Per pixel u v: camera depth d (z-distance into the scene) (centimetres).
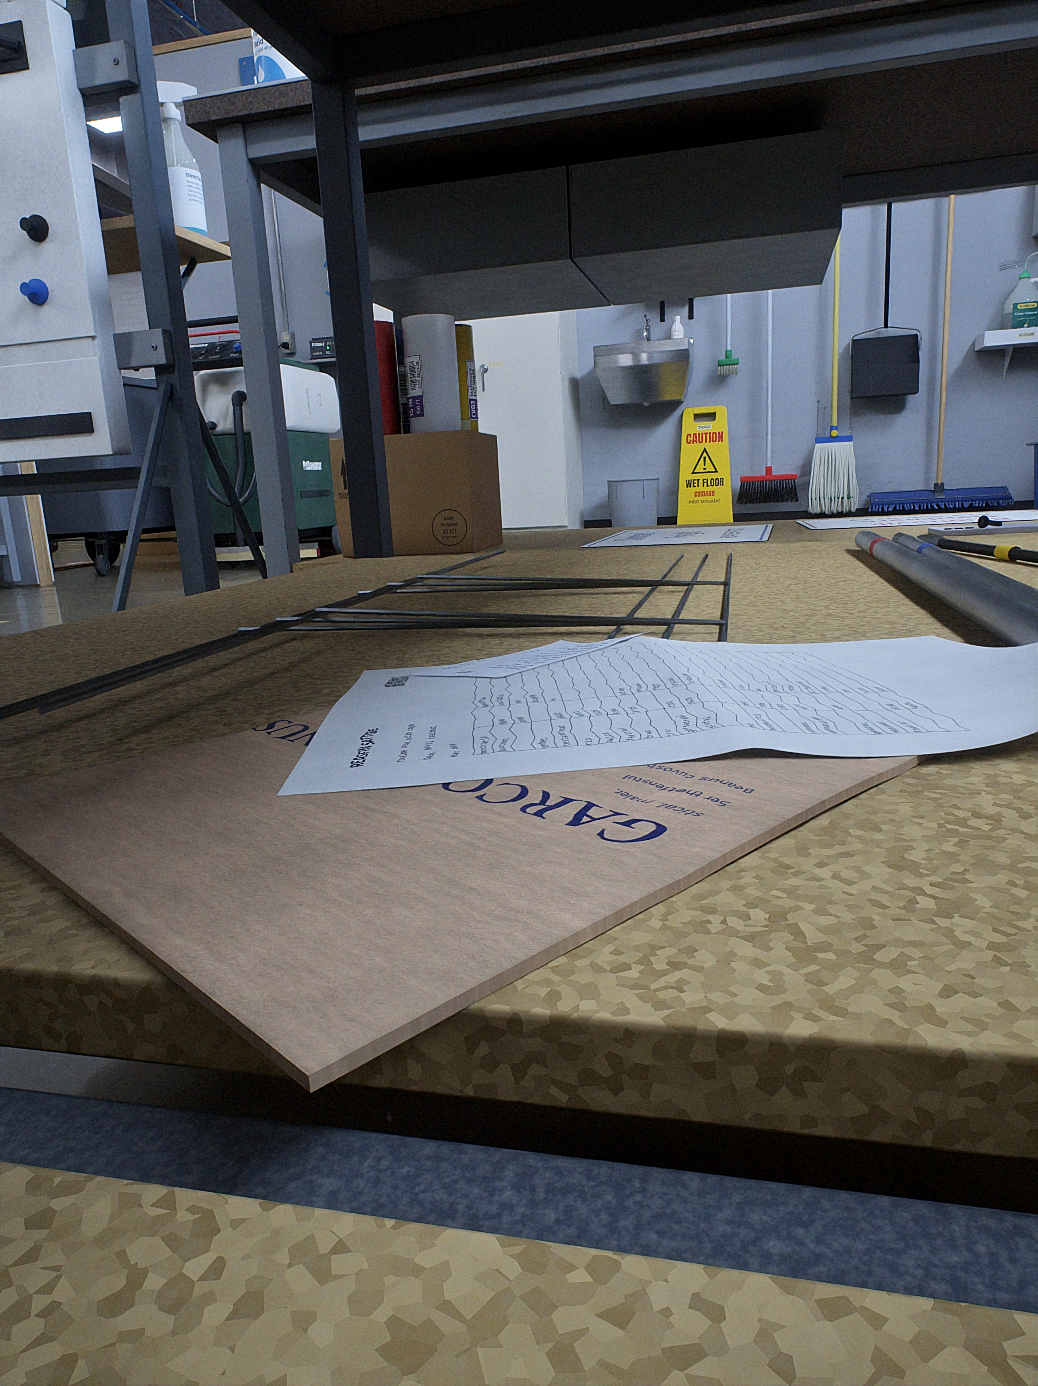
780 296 450.7
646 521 462.0
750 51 124.4
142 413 430.1
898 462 455.1
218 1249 11.7
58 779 31.1
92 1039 19.0
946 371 433.9
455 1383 9.8
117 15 157.9
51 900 22.4
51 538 441.4
